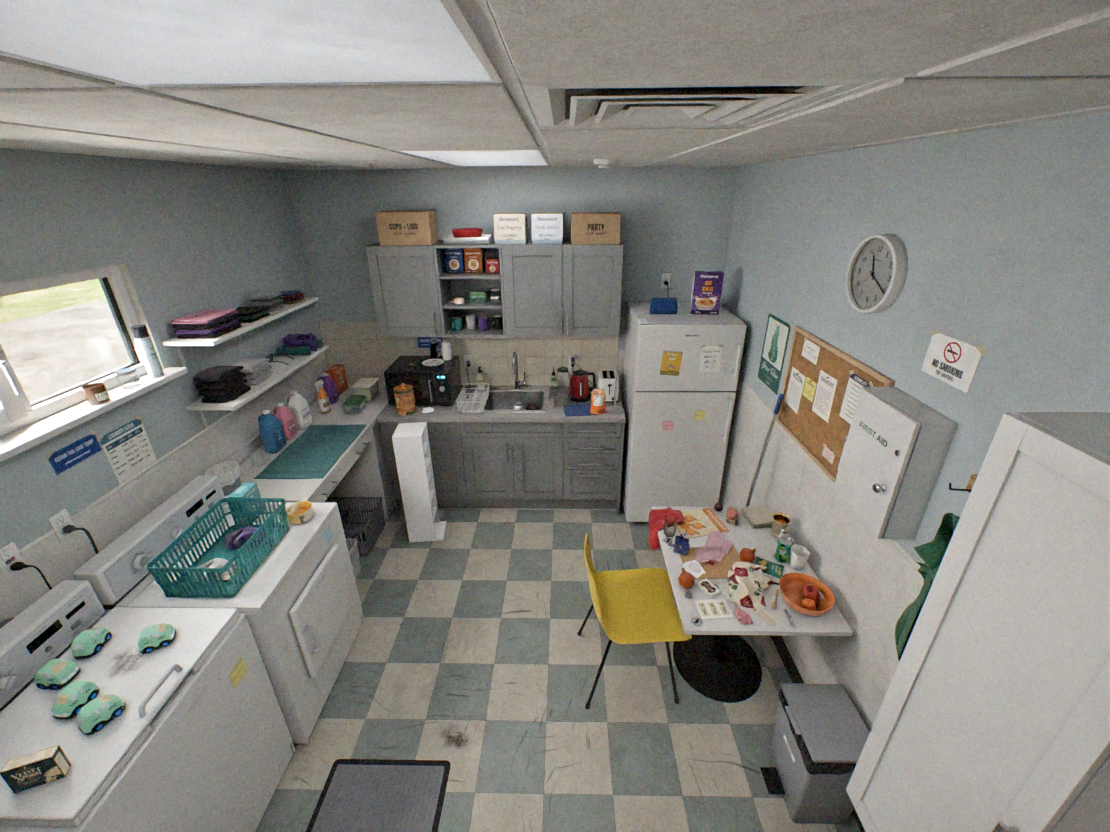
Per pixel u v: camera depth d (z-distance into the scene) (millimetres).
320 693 2318
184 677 1552
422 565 3301
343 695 2450
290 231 3413
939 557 1373
